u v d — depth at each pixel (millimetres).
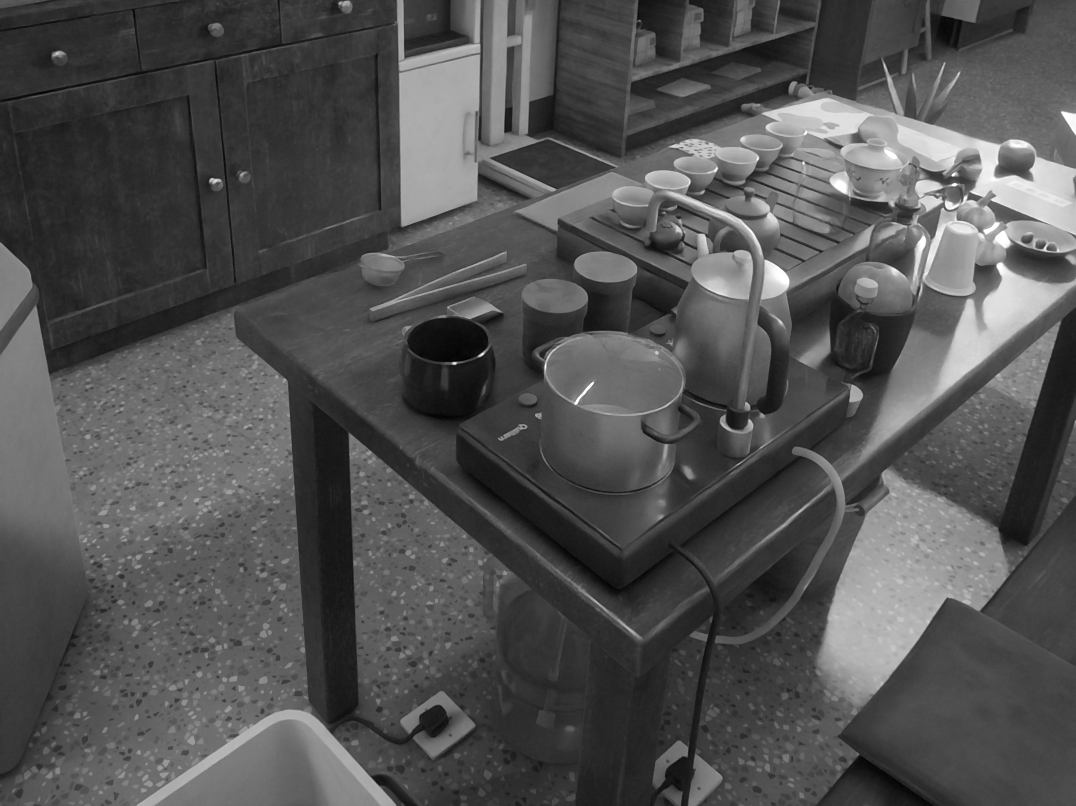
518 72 3625
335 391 1184
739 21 4051
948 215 1653
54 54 2122
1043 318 1383
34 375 1571
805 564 1813
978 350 1297
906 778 1036
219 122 2465
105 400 2343
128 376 2429
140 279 2472
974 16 4951
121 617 1789
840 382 1130
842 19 4277
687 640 1777
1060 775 1021
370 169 2842
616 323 1281
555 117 3914
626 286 1259
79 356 2466
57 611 1668
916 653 1161
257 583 1868
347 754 1291
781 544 1010
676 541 954
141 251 2449
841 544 1800
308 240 2767
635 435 931
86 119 2250
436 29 3097
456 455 1056
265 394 2377
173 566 1899
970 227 1415
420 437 1111
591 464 948
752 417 1069
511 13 3602
